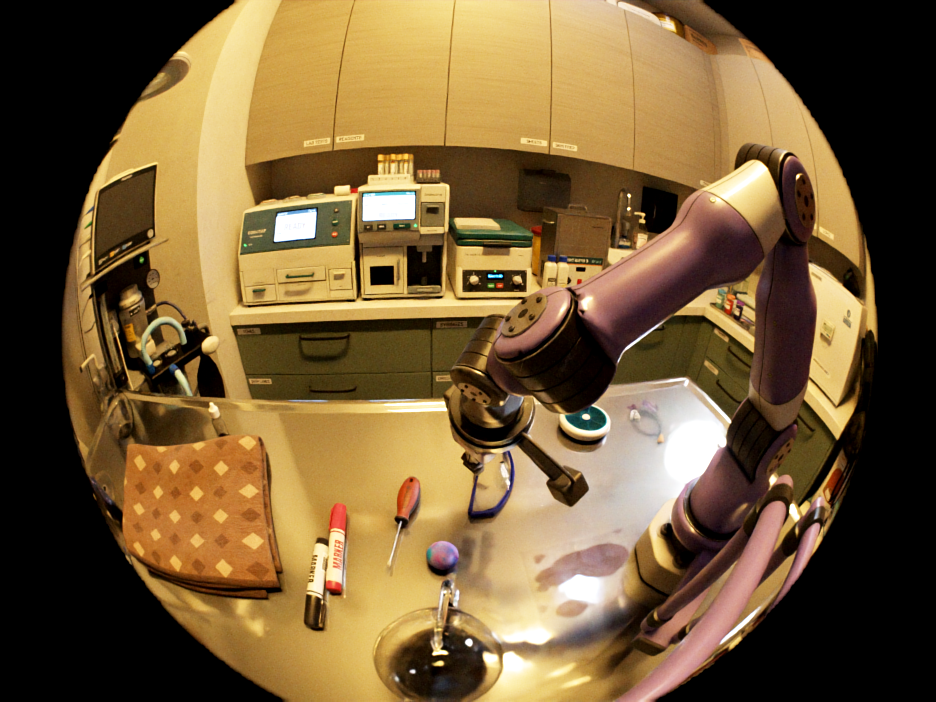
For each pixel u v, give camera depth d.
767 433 0.216
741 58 0.775
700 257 0.149
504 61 1.122
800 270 0.150
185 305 0.949
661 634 0.174
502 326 0.183
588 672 0.203
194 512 0.317
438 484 0.478
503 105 1.217
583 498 0.455
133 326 0.619
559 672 0.211
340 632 0.249
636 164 1.389
